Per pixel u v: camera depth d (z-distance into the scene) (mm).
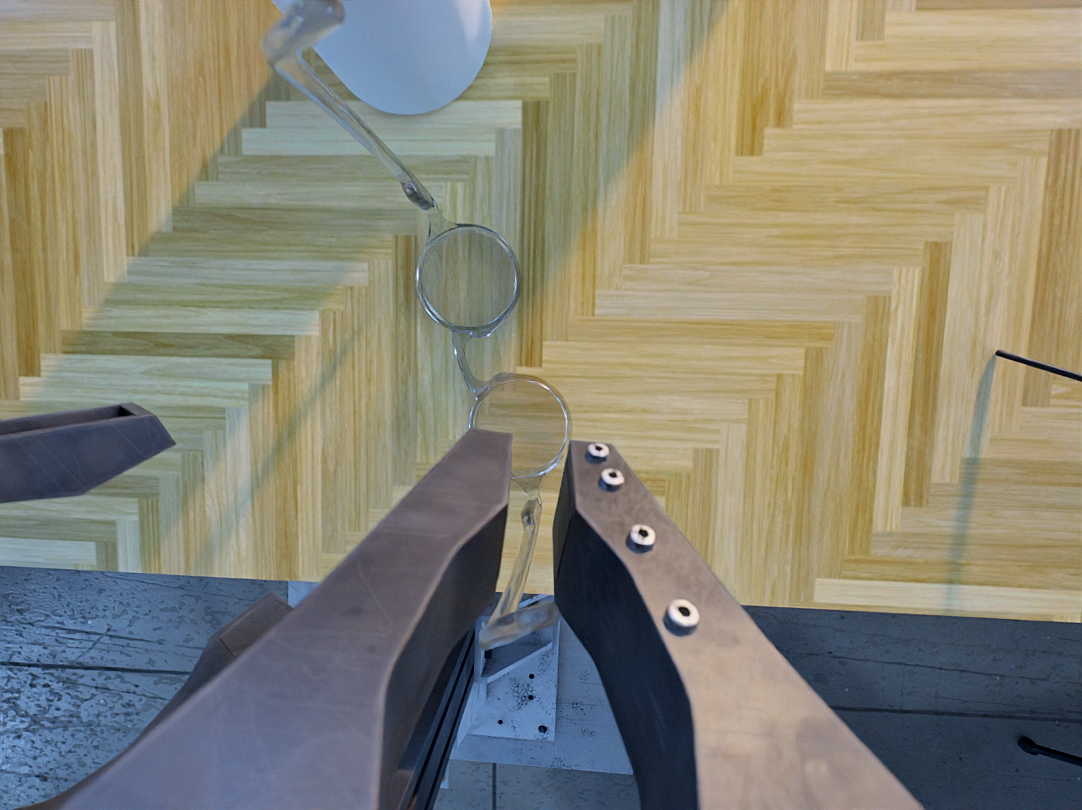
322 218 221
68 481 105
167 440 117
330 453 230
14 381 236
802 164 207
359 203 220
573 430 222
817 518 219
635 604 71
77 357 233
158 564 240
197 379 231
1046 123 201
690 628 65
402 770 261
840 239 209
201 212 224
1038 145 201
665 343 217
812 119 206
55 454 103
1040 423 210
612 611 79
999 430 212
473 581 82
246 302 226
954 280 208
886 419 214
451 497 81
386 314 223
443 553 71
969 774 964
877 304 210
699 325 215
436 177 217
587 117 211
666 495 222
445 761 331
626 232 214
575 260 216
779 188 209
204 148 222
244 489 234
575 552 85
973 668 946
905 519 217
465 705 391
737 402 217
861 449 216
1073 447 210
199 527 237
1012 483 213
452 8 169
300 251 223
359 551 69
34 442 100
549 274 217
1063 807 958
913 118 203
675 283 214
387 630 60
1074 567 215
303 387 228
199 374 230
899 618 946
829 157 207
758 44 205
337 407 228
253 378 229
